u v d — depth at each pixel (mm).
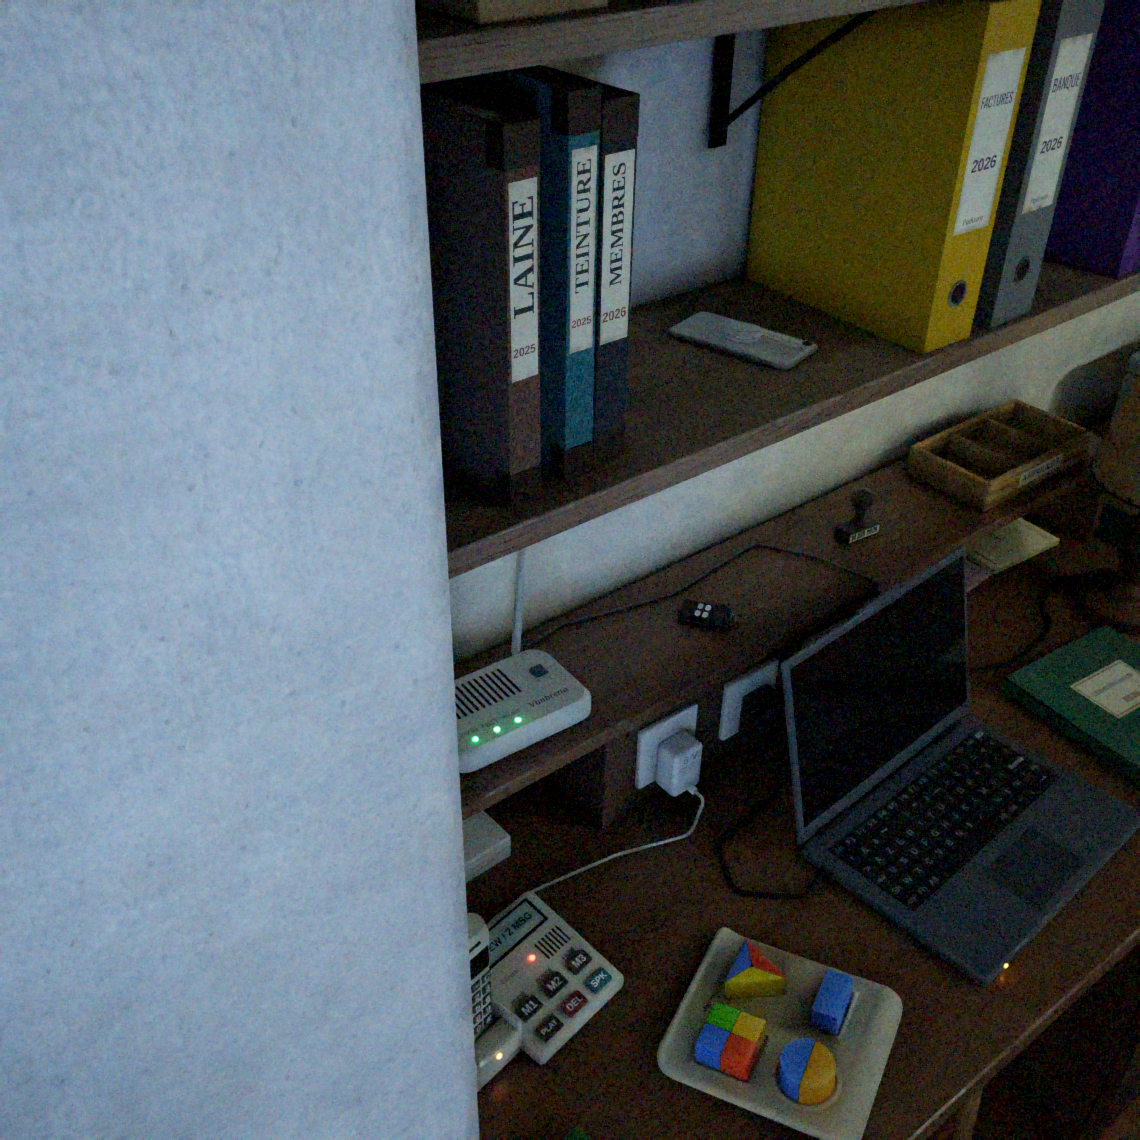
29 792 282
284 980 372
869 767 1357
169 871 321
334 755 340
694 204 1257
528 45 727
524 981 1139
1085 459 1724
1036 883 1264
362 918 382
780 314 1253
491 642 1373
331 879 364
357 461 298
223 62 233
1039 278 1344
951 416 1784
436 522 329
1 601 256
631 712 1267
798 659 1224
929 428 1760
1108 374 2047
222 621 294
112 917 316
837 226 1205
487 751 1180
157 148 233
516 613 1284
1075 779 1392
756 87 1235
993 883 1264
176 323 252
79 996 321
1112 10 1244
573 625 1391
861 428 1646
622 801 1351
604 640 1368
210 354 260
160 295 247
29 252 227
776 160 1241
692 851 1317
